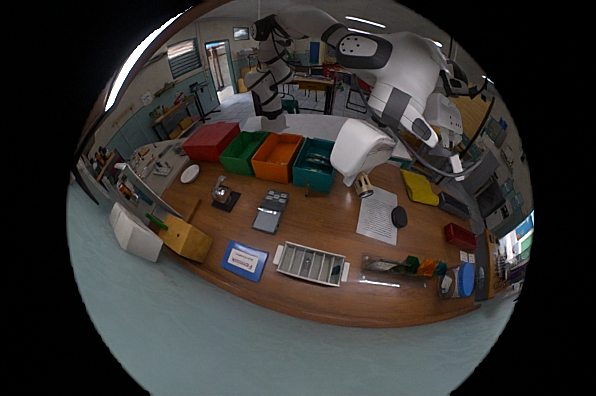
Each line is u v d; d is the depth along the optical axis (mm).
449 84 81
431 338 93
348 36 88
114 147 655
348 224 360
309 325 187
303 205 384
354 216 371
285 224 359
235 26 1088
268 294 282
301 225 358
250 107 2477
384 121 154
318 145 484
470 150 1520
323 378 51
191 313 84
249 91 3247
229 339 76
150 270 104
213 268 301
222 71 3488
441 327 127
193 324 69
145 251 123
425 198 381
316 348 103
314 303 275
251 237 342
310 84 1417
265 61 353
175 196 381
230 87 3994
